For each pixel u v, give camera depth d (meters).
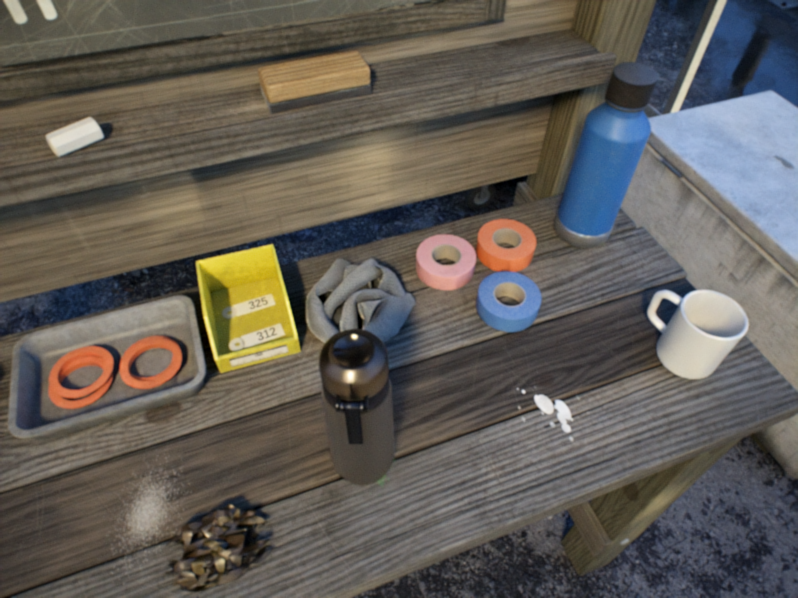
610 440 0.710
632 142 0.767
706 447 0.717
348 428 0.537
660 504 1.026
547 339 0.808
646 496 0.994
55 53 0.612
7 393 0.740
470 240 0.935
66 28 0.598
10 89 0.615
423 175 0.950
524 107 0.921
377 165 0.899
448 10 0.730
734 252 1.466
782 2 3.428
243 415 0.729
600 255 0.917
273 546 0.624
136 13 0.612
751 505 1.485
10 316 1.846
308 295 0.811
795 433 1.438
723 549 1.414
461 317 0.832
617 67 0.745
